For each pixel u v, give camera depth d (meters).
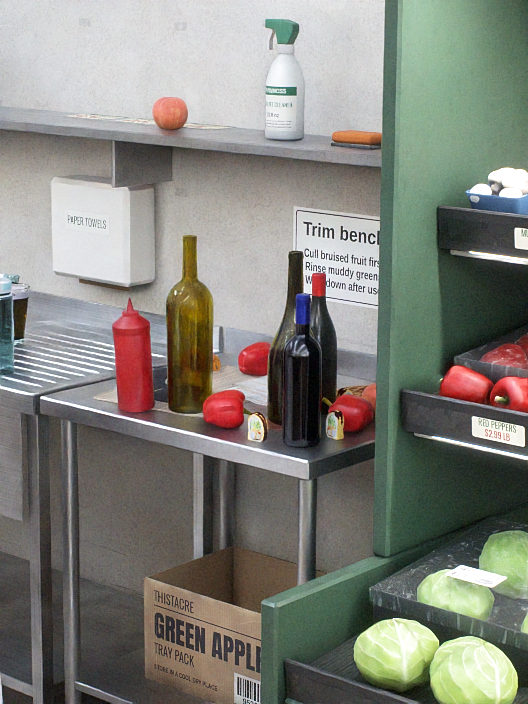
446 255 3.326
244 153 3.870
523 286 3.545
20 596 4.655
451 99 3.263
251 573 4.177
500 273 3.475
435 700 3.024
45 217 4.703
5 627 4.440
